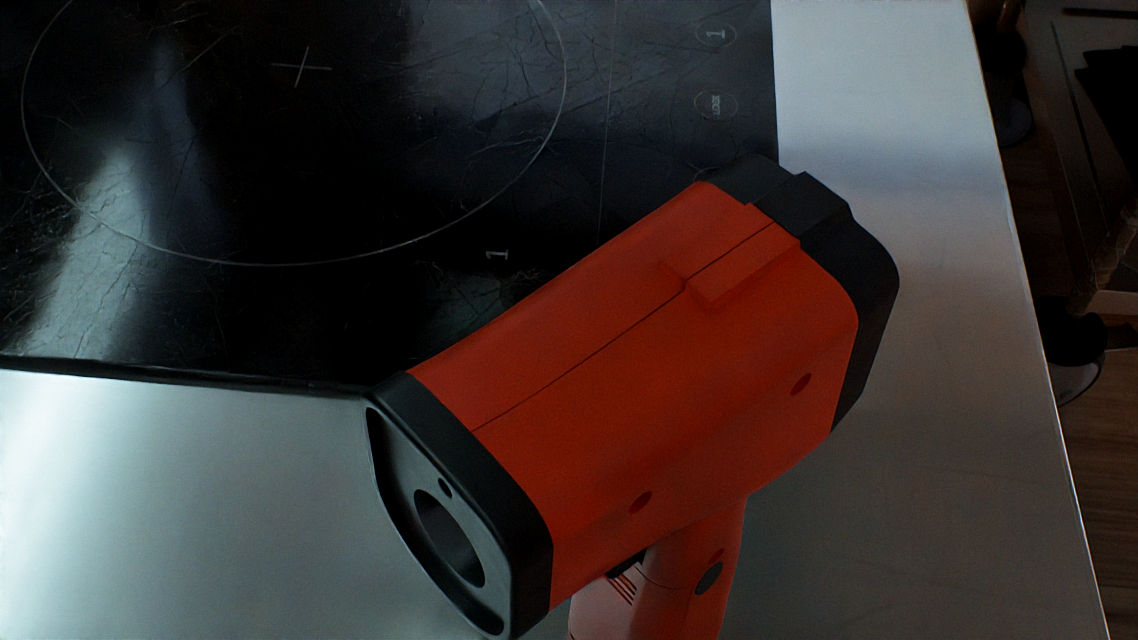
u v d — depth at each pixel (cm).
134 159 43.3
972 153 45.7
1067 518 35.8
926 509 35.9
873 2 51.4
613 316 20.1
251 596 33.4
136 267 40.1
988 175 44.9
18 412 37.0
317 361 37.9
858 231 21.3
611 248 21.2
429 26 48.7
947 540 35.2
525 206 42.5
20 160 43.1
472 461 18.0
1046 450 37.3
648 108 46.0
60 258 40.3
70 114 44.7
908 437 37.5
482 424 18.5
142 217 41.6
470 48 47.9
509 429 18.6
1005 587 34.3
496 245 41.3
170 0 49.1
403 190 42.8
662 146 44.7
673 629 28.5
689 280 20.2
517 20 49.1
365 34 48.2
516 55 47.7
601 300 20.3
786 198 21.5
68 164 43.0
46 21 48.0
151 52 47.0
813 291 20.6
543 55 47.8
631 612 28.3
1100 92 143.3
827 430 24.2
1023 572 34.7
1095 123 139.8
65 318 38.7
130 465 35.9
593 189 43.1
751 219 21.1
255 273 40.1
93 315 38.8
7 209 41.6
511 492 17.8
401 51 47.6
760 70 47.6
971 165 45.3
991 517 35.8
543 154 44.2
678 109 46.0
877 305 21.2
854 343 21.6
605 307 20.2
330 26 48.4
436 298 39.7
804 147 45.6
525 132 44.9
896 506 35.9
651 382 19.3
